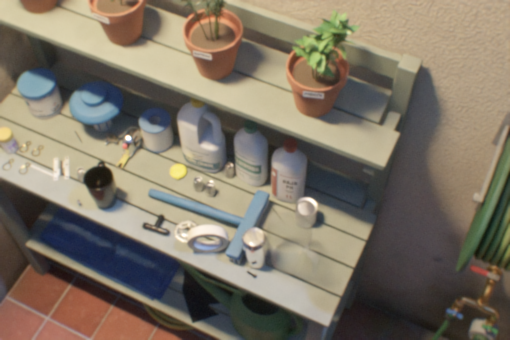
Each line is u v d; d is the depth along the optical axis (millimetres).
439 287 2282
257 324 2145
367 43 1559
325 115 1587
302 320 2126
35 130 2090
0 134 1986
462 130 1639
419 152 1778
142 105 2137
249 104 1608
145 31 1744
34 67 2291
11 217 2345
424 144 1744
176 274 2420
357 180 1973
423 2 1397
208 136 1899
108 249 2469
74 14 1781
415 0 1402
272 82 1644
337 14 1444
